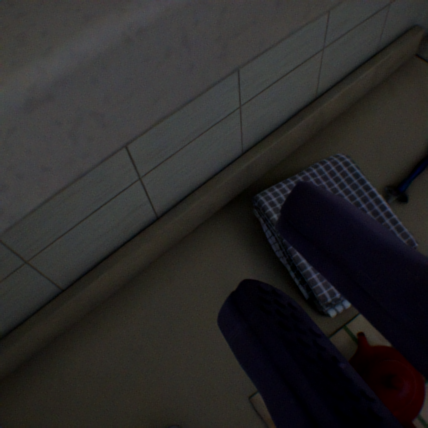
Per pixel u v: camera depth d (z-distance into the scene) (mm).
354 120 663
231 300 85
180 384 496
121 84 56
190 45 60
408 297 53
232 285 550
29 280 449
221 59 66
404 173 608
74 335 535
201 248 579
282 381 66
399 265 56
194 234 591
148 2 51
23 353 502
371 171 614
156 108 64
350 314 517
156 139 435
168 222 535
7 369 501
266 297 84
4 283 423
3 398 502
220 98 462
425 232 560
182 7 54
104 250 512
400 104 671
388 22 612
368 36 599
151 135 426
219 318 87
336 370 71
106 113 58
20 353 497
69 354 524
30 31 50
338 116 669
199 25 58
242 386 488
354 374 73
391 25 626
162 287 557
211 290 549
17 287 443
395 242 61
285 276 549
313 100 620
